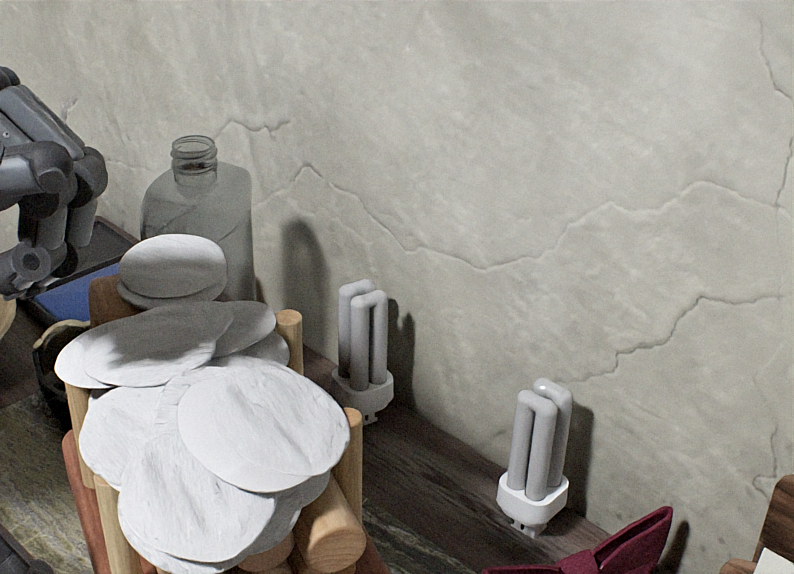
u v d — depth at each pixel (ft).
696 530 2.038
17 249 1.324
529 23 1.866
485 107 2.011
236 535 1.334
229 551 1.323
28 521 2.152
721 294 1.802
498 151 2.031
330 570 1.473
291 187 2.506
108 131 2.984
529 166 1.992
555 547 2.158
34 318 2.748
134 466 1.356
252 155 2.562
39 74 3.147
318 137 2.372
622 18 1.731
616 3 1.728
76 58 2.960
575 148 1.902
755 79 1.607
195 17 2.513
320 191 2.439
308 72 2.313
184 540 1.313
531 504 2.084
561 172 1.945
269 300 2.747
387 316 2.295
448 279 2.259
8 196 1.239
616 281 1.951
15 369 2.573
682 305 1.867
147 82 2.754
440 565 2.098
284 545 1.467
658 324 1.920
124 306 1.856
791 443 1.813
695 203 1.770
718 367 1.863
